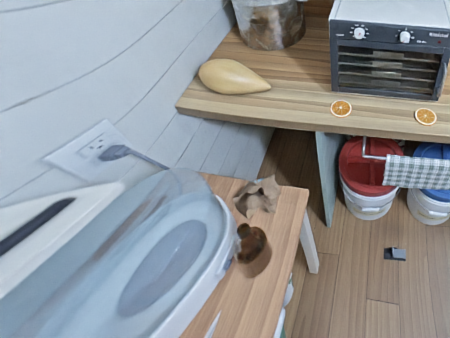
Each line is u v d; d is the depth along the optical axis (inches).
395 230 55.26
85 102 24.35
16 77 21.67
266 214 30.17
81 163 25.13
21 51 21.57
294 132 72.81
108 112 25.90
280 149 68.77
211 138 43.31
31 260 18.70
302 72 39.99
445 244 53.29
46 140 23.40
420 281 48.74
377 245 52.84
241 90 35.06
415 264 50.51
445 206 48.87
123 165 28.17
